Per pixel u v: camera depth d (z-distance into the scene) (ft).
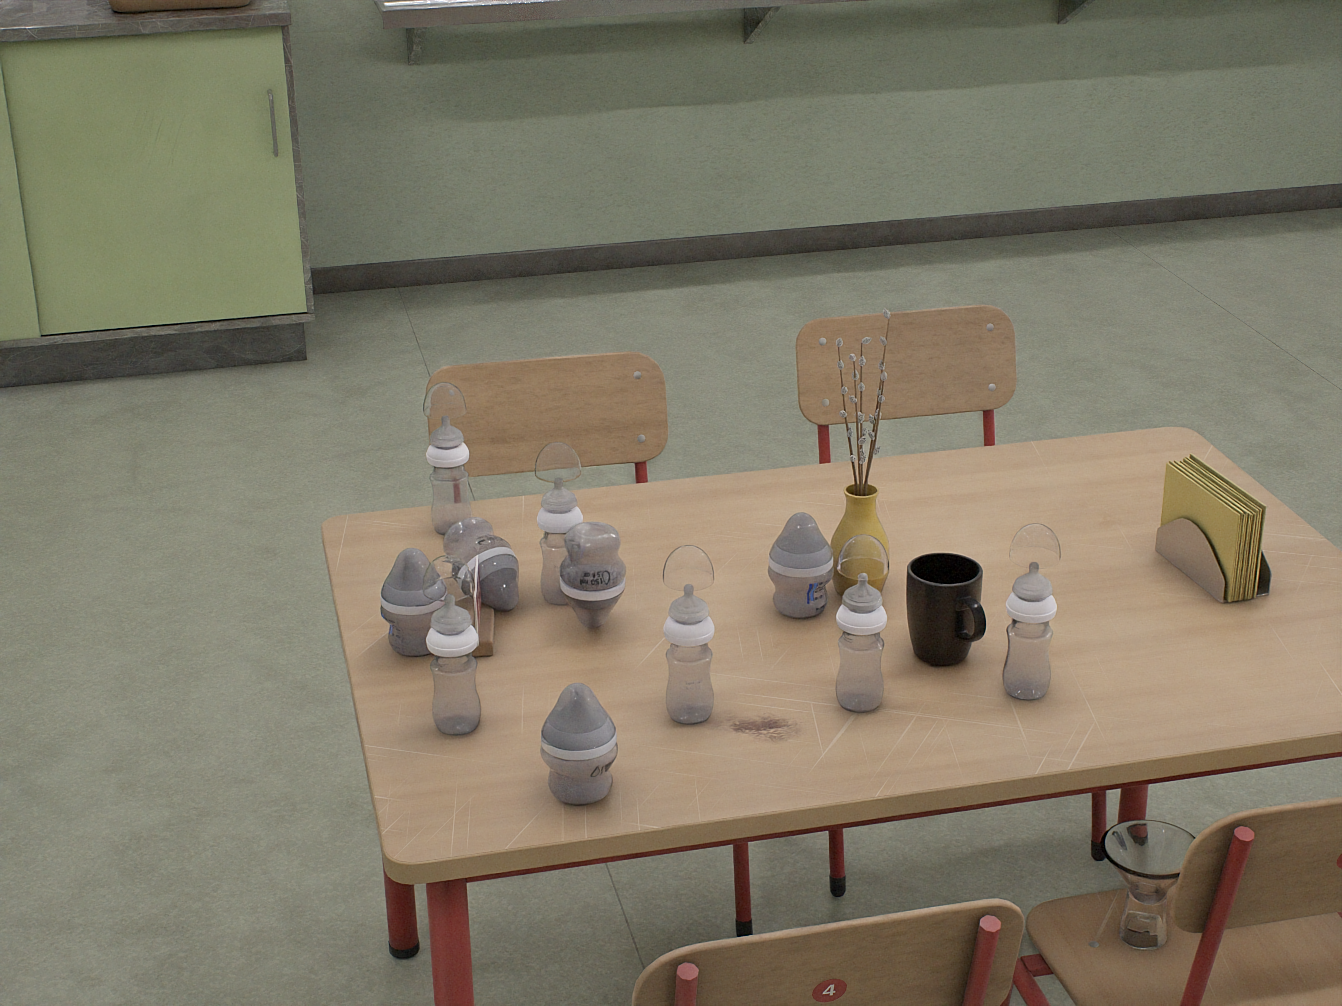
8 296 15.396
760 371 15.994
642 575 8.152
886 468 9.070
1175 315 17.044
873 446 7.705
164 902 9.778
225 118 15.295
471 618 7.699
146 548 13.267
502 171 17.739
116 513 13.758
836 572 7.899
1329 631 7.668
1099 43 18.525
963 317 10.058
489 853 6.430
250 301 15.900
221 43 15.070
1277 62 19.004
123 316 15.720
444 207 17.750
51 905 9.766
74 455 14.654
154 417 15.283
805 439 14.764
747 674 7.425
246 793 10.630
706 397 15.517
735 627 7.750
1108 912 7.536
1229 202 19.452
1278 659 7.480
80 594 12.690
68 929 9.594
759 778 6.797
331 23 16.906
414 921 9.335
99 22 14.726
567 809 6.643
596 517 8.645
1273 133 19.290
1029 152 18.799
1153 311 17.139
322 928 9.579
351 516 8.682
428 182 17.629
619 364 9.538
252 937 9.522
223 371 16.127
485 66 17.339
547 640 7.674
